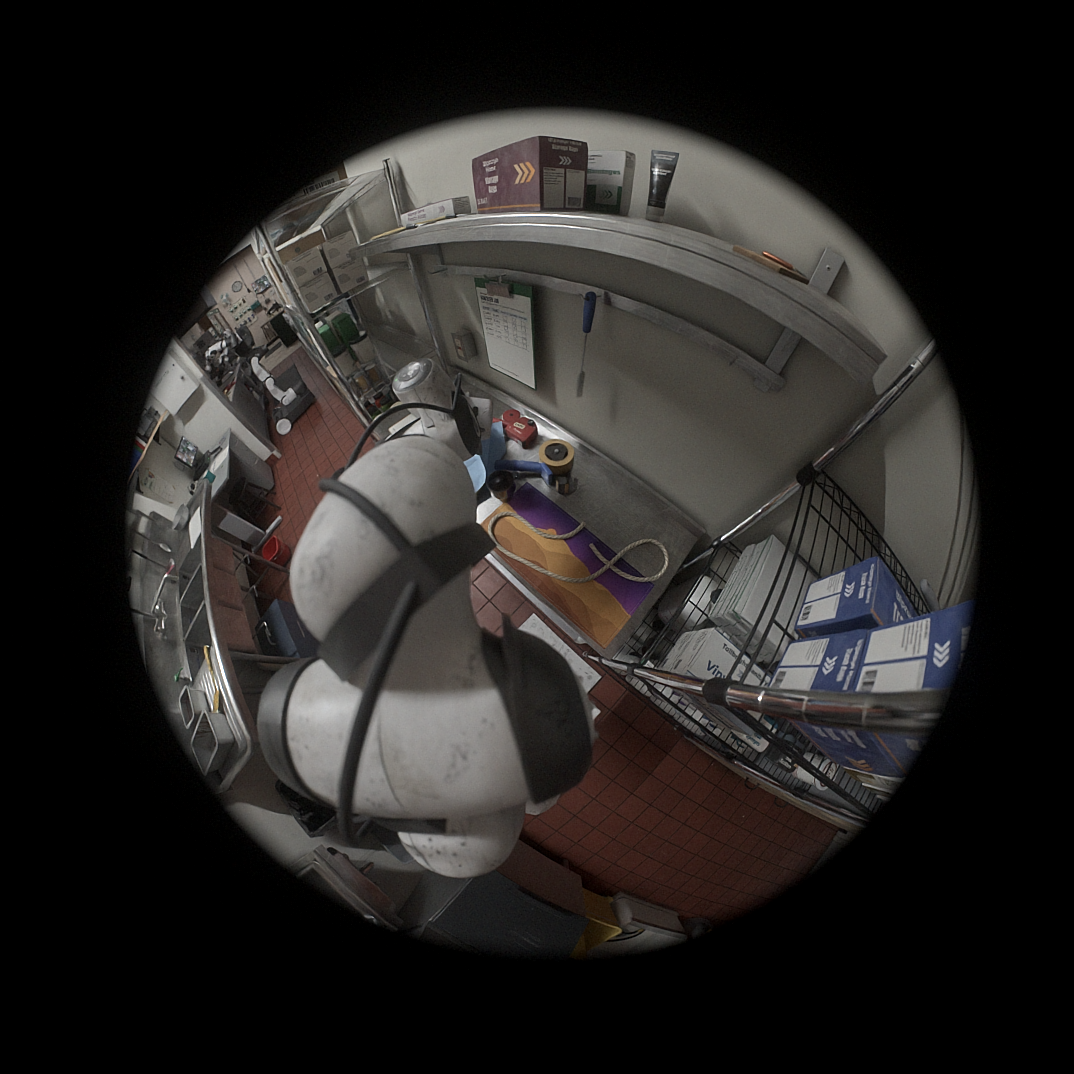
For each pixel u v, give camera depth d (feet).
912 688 0.184
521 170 0.464
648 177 0.545
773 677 0.675
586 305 1.310
